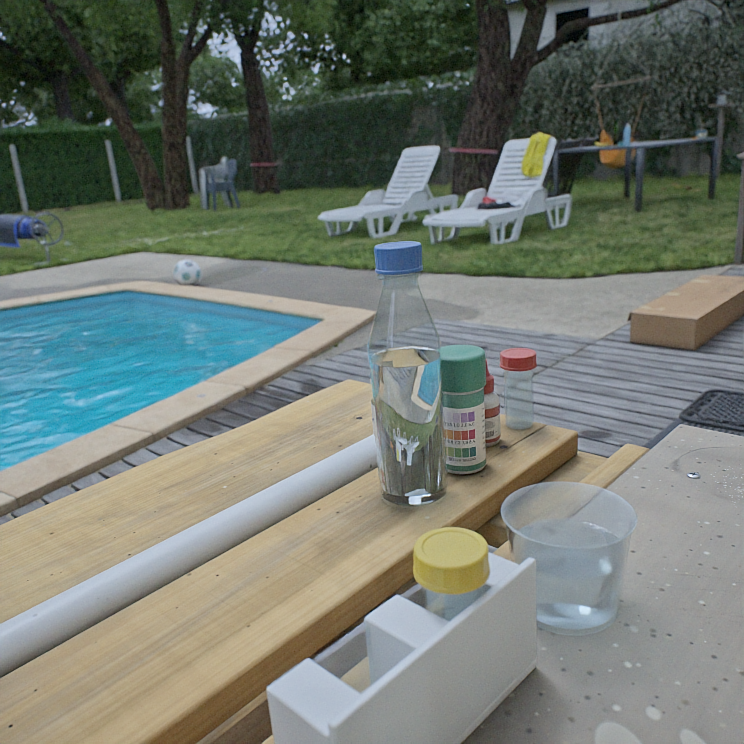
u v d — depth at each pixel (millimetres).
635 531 415
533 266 5224
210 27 15491
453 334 3649
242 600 405
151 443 2558
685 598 353
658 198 9158
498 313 4035
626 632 333
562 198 7240
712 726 279
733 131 11644
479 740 280
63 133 19033
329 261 6250
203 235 9354
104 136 19897
